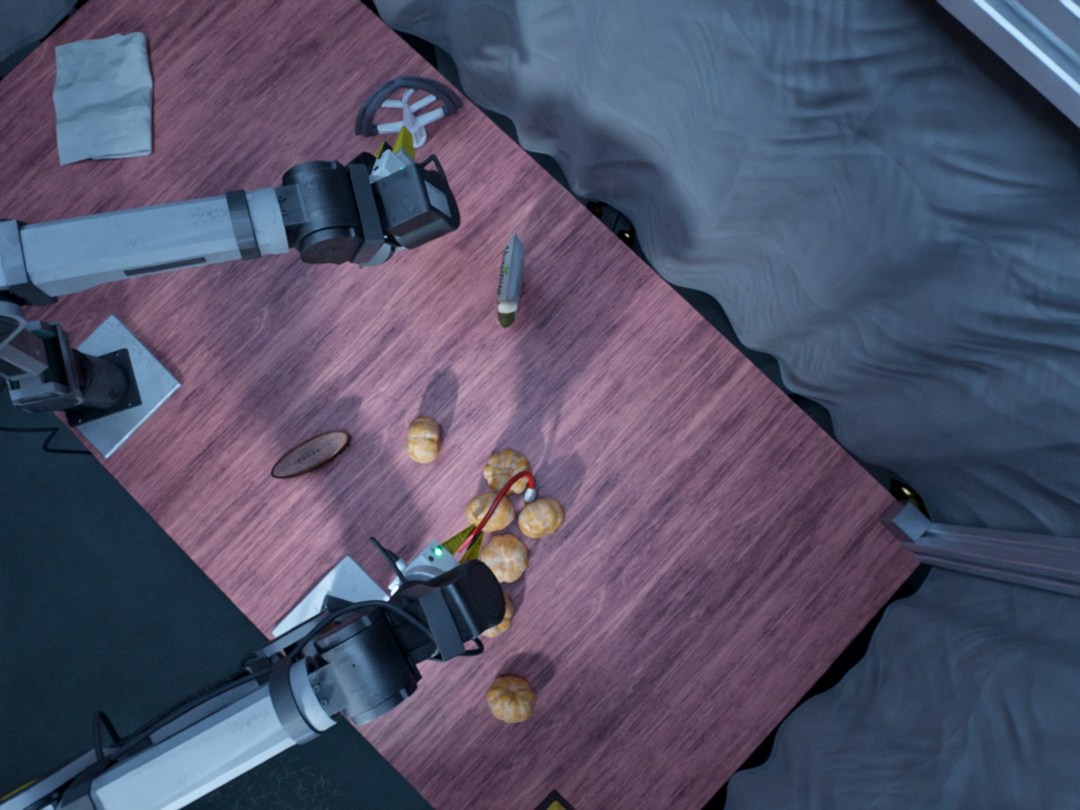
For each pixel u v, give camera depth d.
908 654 0.787
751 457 0.895
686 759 0.857
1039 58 0.288
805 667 0.869
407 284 0.917
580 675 0.867
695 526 0.886
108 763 0.519
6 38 0.923
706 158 0.640
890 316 0.632
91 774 0.495
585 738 0.859
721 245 0.751
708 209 0.695
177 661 1.620
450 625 0.529
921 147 0.455
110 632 1.625
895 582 0.880
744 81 0.523
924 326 0.589
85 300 0.913
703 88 0.581
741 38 0.496
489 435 0.897
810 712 0.836
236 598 0.874
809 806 0.731
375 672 0.501
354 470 0.891
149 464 0.891
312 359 0.906
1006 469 0.675
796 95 0.483
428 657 0.548
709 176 0.654
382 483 0.890
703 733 0.860
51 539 1.647
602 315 0.914
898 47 0.398
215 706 0.634
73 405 0.783
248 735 0.495
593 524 0.886
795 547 0.884
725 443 0.897
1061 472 0.608
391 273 0.918
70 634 1.624
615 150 0.782
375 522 0.885
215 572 0.877
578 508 0.888
